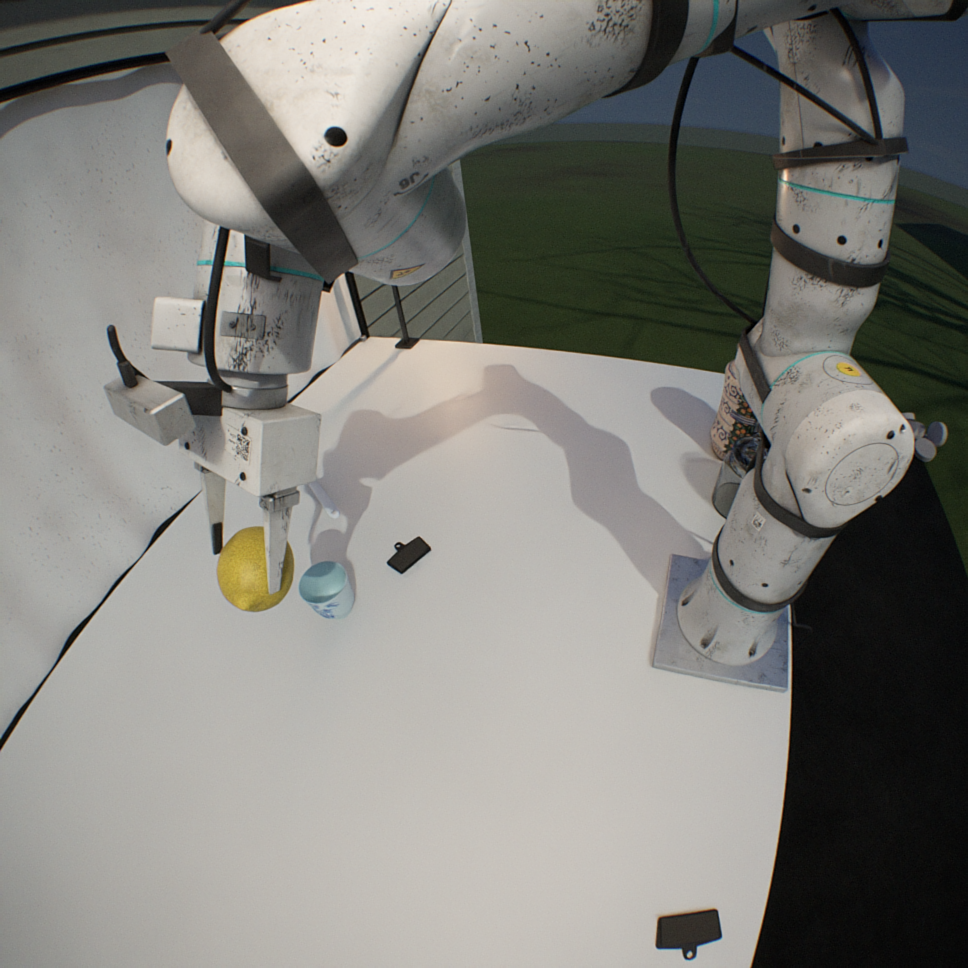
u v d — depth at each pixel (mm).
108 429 735
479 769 511
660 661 576
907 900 646
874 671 1243
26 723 524
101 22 435
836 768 1045
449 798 485
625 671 588
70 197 515
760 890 342
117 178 591
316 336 1273
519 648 634
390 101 125
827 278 284
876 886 723
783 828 960
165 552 835
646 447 924
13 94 315
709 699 538
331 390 1234
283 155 120
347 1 103
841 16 140
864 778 990
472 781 500
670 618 622
